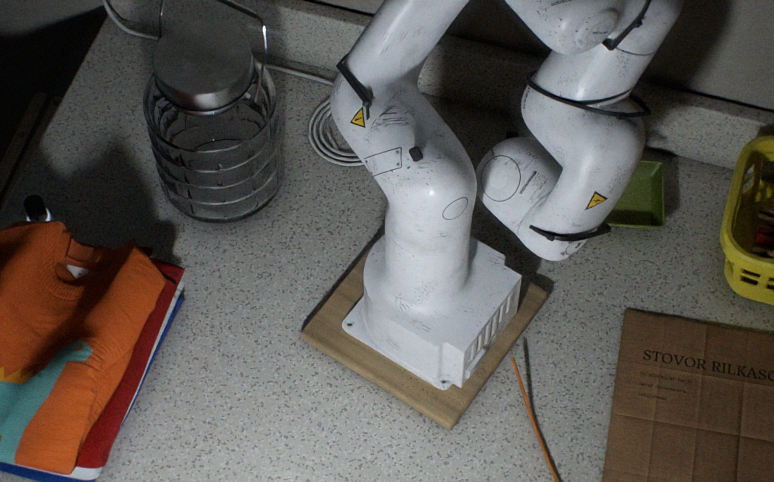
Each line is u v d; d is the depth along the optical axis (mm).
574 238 1346
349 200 1594
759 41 1468
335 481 1422
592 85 1283
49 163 1624
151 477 1426
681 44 1506
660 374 1475
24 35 1868
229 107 1444
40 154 1630
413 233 1306
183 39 1443
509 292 1431
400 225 1309
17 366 1379
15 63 1929
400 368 1472
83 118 1656
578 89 1289
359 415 1459
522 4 1199
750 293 1507
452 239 1325
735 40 1477
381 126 1285
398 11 1277
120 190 1604
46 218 1550
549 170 1368
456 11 1302
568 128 1300
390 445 1442
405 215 1289
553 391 1471
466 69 1609
